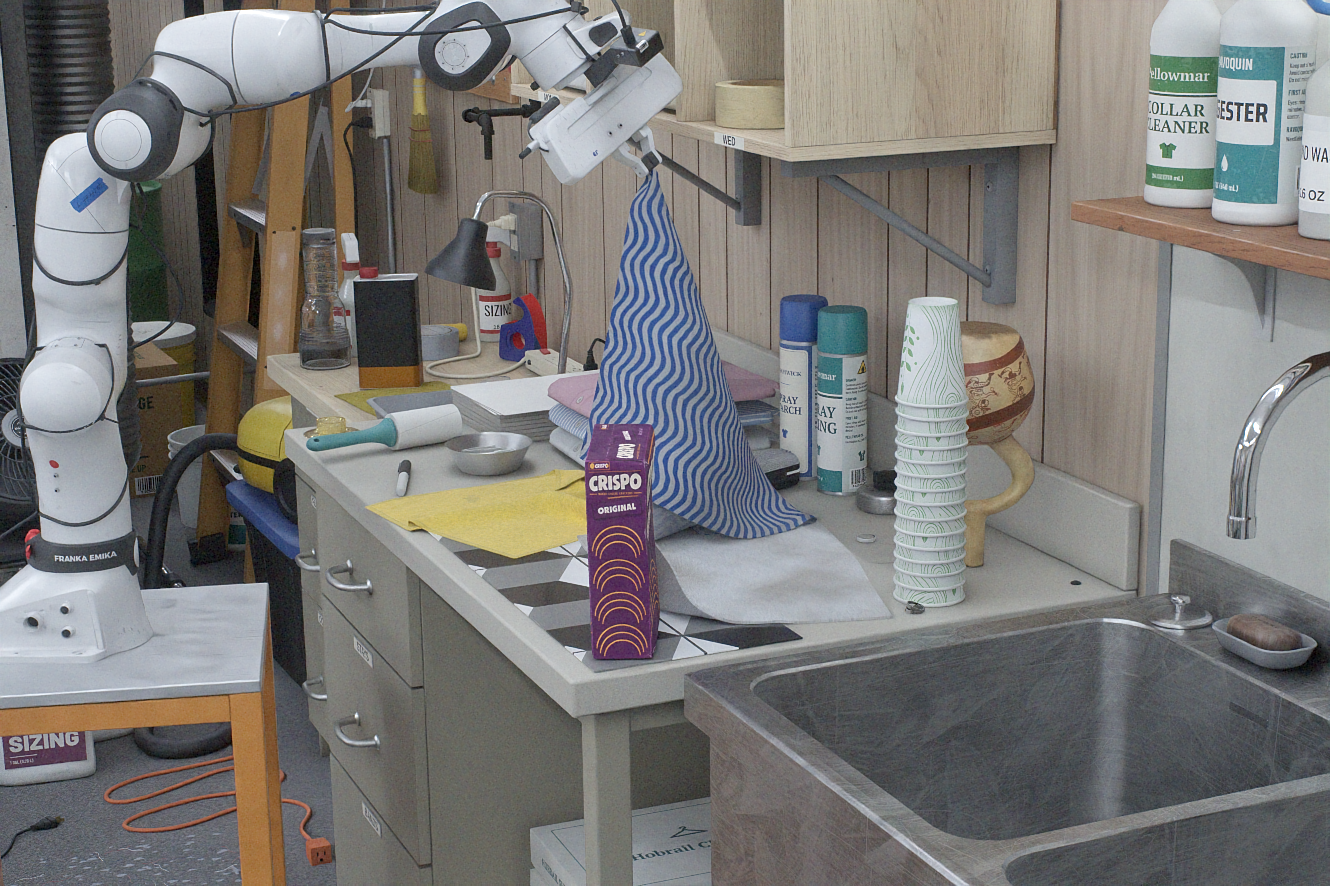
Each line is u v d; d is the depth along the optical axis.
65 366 2.634
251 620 2.889
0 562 4.458
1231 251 2.024
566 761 3.053
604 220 3.889
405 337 3.886
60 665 2.734
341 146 5.069
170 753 4.365
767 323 3.331
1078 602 2.479
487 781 3.011
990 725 2.326
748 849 2.130
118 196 2.673
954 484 2.434
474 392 3.301
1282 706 2.134
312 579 4.208
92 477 2.724
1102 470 2.557
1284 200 2.070
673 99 2.633
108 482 2.741
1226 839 1.884
